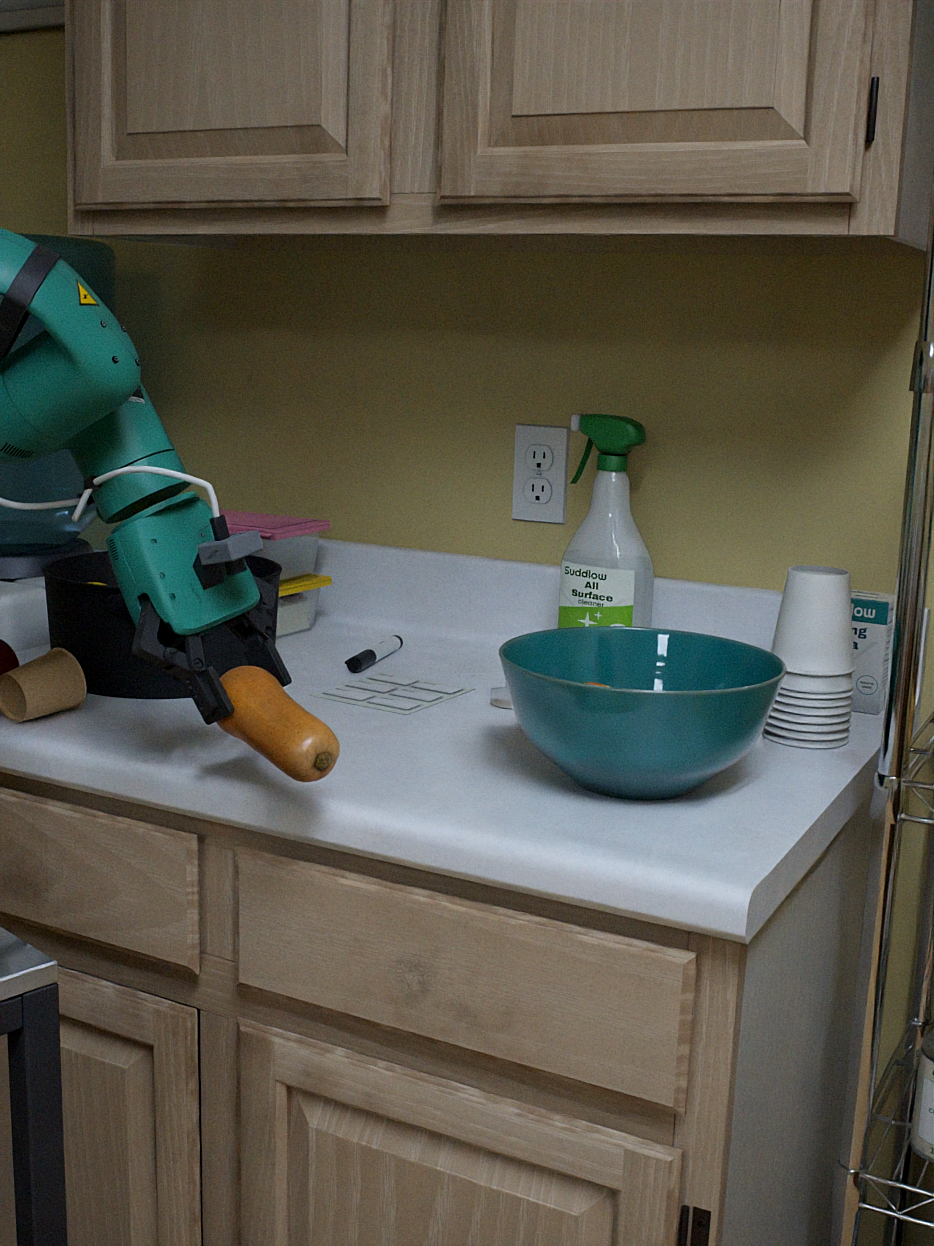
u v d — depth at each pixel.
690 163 1.227
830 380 1.523
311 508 1.860
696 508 1.616
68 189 1.575
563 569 1.604
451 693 1.486
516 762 1.265
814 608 1.317
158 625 1.100
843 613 1.322
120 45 1.495
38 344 1.027
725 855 1.055
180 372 1.922
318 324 1.809
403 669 1.590
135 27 1.474
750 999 1.064
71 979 1.308
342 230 1.422
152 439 1.117
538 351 1.674
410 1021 1.139
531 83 1.283
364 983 1.155
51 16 1.901
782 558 1.579
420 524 1.787
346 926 1.153
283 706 1.100
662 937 1.046
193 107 1.456
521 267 1.667
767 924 1.081
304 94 1.394
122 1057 1.301
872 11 1.141
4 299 0.977
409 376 1.760
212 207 1.470
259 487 1.893
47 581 1.463
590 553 1.573
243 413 1.885
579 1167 1.088
